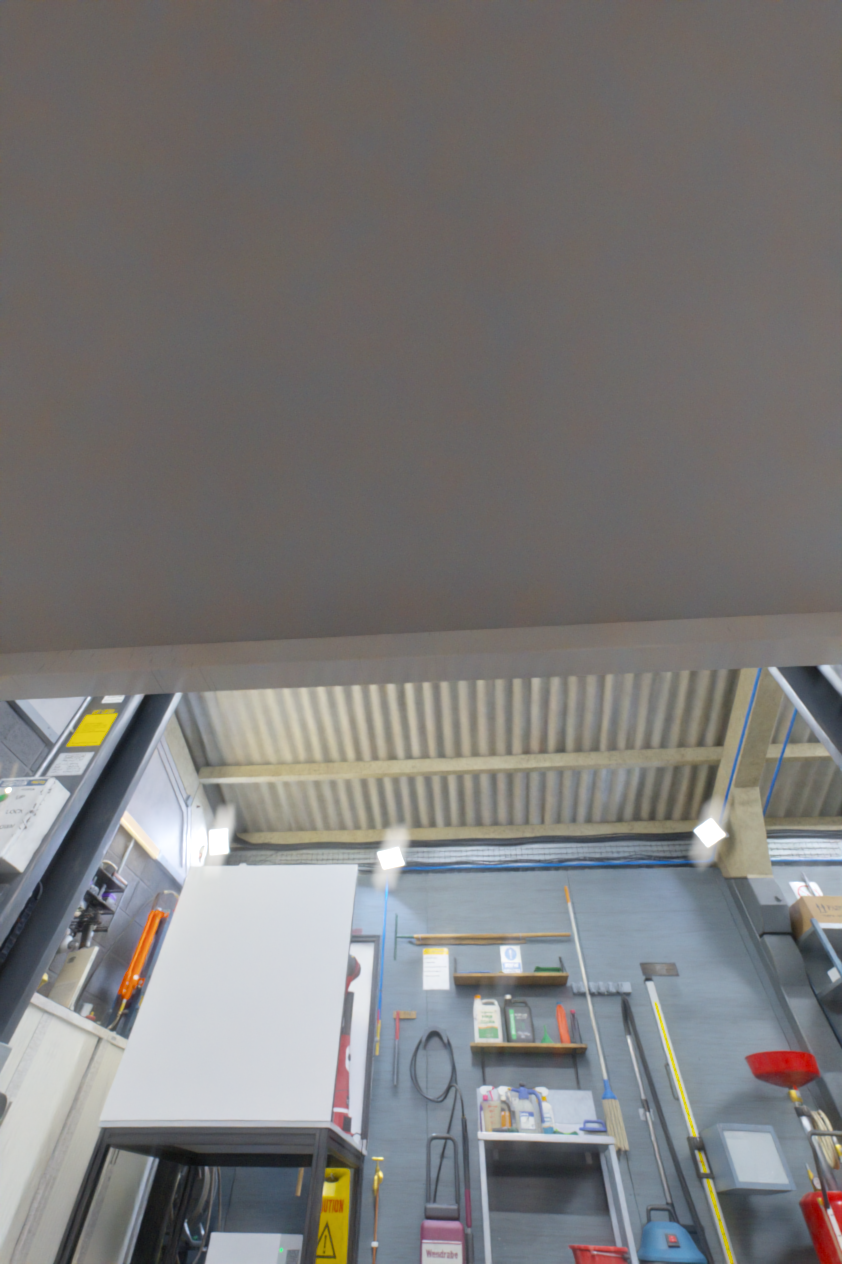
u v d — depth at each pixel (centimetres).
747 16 27.8
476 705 433.8
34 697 58.8
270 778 457.6
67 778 190.8
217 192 32.7
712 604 53.0
